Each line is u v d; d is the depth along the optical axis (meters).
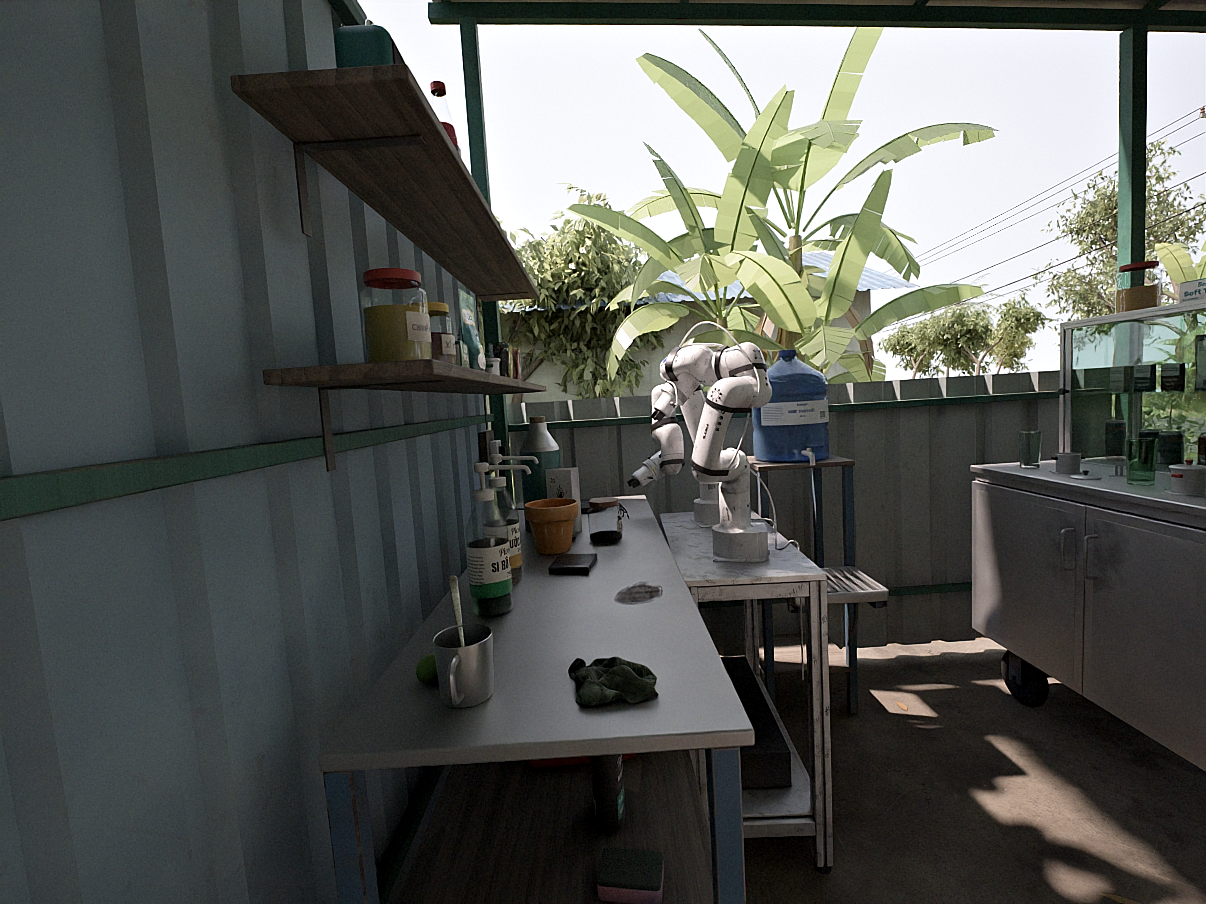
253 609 0.708
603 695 0.713
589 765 1.116
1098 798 1.529
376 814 1.042
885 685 2.181
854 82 5.015
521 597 1.137
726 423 1.303
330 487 0.971
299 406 0.847
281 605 0.804
